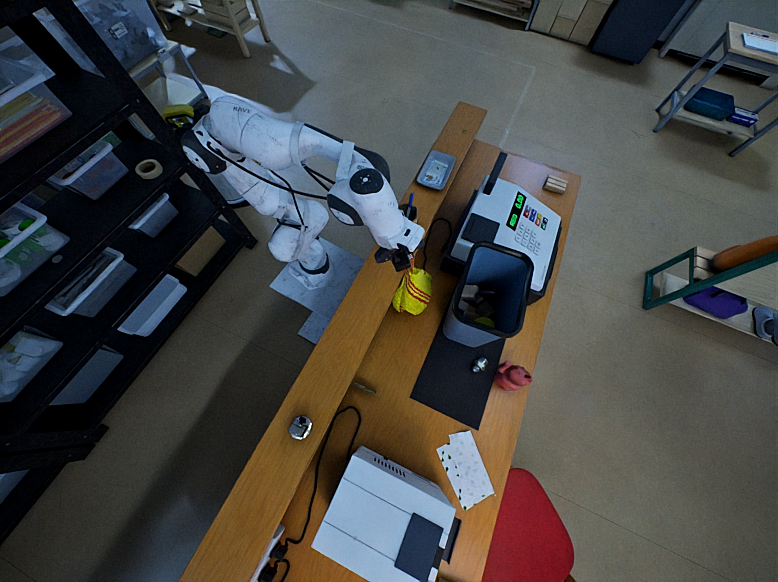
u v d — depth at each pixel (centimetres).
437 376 95.0
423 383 93.8
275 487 67.9
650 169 271.1
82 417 154.5
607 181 262.1
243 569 61.7
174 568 141.2
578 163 269.8
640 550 152.8
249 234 207.4
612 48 330.3
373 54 325.9
